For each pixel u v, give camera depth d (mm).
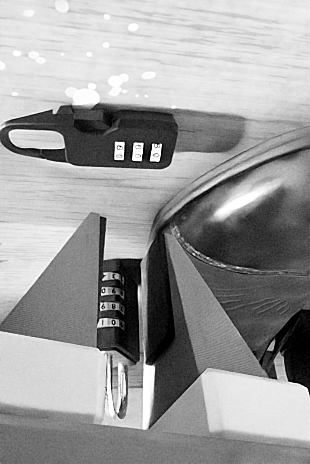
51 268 73
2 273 257
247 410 59
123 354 230
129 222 210
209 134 155
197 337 73
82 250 81
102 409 52
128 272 264
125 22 113
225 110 145
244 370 71
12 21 111
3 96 134
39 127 132
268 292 190
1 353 50
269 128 154
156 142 141
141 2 109
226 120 149
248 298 194
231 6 111
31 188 180
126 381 244
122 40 118
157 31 116
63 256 77
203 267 183
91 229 89
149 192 187
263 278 181
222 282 185
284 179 142
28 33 115
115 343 218
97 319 73
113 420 213
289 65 129
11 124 131
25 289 283
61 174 172
